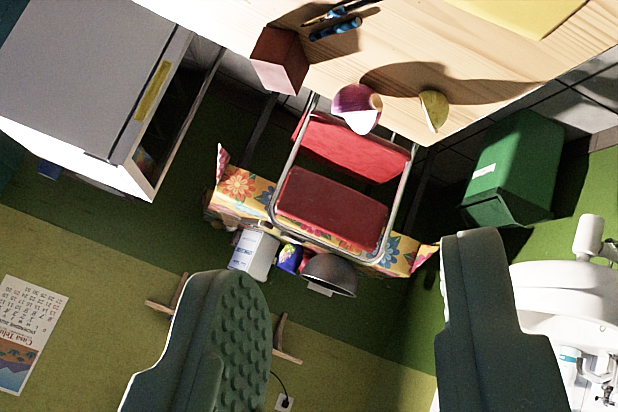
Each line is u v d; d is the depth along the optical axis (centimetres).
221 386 9.5
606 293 112.2
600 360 145.5
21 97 139.1
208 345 9.5
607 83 162.9
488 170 194.1
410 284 284.9
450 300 8.2
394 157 166.2
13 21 212.9
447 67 59.1
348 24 56.5
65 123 139.2
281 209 153.1
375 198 291.1
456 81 61.1
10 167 237.0
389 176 184.6
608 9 43.0
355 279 198.7
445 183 291.3
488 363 7.2
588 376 129.6
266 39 64.4
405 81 65.3
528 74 54.8
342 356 272.2
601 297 108.9
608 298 108.6
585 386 146.5
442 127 73.0
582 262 119.5
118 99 142.7
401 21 54.5
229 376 9.9
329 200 156.8
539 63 52.5
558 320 147.6
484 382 7.0
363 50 62.3
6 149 223.9
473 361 7.4
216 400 9.4
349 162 185.3
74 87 141.7
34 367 233.3
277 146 280.3
